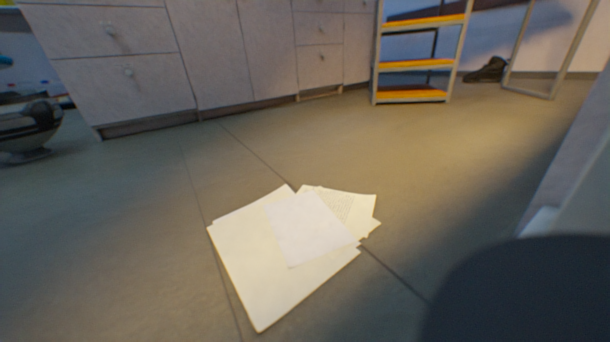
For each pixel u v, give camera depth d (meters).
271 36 1.457
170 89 1.257
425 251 0.395
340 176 0.659
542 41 1.849
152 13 1.100
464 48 2.319
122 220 0.546
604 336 0.088
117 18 1.040
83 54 1.022
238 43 1.364
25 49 2.309
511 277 0.113
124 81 1.136
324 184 0.625
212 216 0.533
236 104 1.560
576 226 0.173
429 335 0.093
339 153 0.811
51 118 0.985
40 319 0.337
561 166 0.327
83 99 1.077
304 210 0.520
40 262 0.442
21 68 2.339
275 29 1.455
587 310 0.097
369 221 0.470
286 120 1.296
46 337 0.313
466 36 2.272
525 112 1.083
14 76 2.333
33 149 1.013
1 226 0.562
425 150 0.777
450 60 1.256
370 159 0.746
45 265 0.434
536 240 0.132
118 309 0.342
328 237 0.437
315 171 0.699
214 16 1.246
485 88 1.708
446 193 0.544
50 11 0.925
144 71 1.165
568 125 0.886
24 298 0.372
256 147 0.932
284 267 0.384
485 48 2.175
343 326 0.297
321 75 1.785
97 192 0.684
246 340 0.291
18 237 0.517
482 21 2.130
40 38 0.937
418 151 0.774
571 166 0.318
